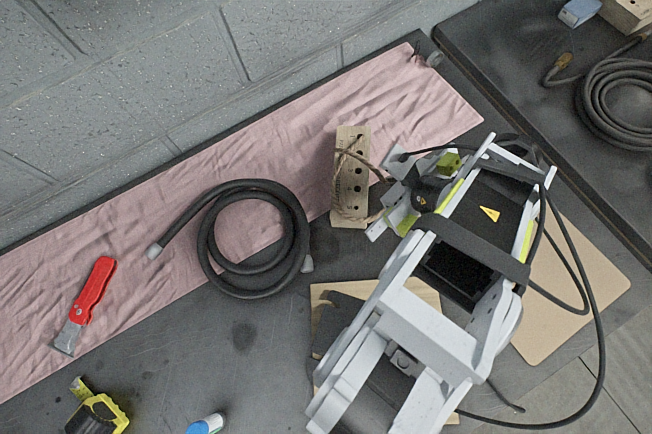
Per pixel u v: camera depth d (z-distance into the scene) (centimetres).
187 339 64.6
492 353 19.2
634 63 76.9
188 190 75.3
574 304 61.8
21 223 71.7
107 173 72.9
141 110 65.0
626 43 81.7
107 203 75.6
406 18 82.7
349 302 62.6
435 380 22.9
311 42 73.4
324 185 73.4
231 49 65.1
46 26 47.4
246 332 64.3
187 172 76.9
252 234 70.7
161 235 72.1
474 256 24.8
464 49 86.0
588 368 137.0
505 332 21.4
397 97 79.9
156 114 67.5
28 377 64.2
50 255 72.3
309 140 77.5
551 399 134.0
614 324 60.5
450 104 78.3
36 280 70.6
